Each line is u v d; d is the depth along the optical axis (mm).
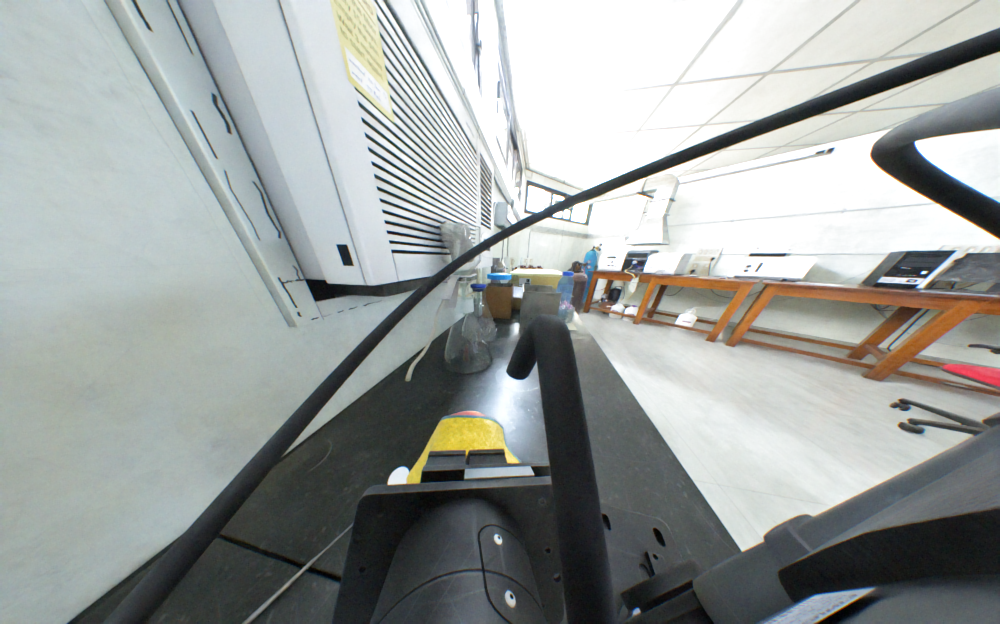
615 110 1488
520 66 1159
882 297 1394
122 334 150
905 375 1414
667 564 169
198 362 186
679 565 102
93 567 150
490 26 787
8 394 119
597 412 346
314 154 177
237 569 167
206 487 201
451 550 73
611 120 1595
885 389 1392
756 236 2296
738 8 876
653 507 214
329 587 159
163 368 168
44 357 126
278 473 241
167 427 174
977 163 1452
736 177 2292
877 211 1758
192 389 185
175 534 185
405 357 504
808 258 1768
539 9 892
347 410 340
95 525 149
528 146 1987
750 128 66
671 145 1927
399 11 219
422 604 59
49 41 118
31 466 126
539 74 1207
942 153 1523
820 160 1891
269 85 159
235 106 176
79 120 128
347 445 278
